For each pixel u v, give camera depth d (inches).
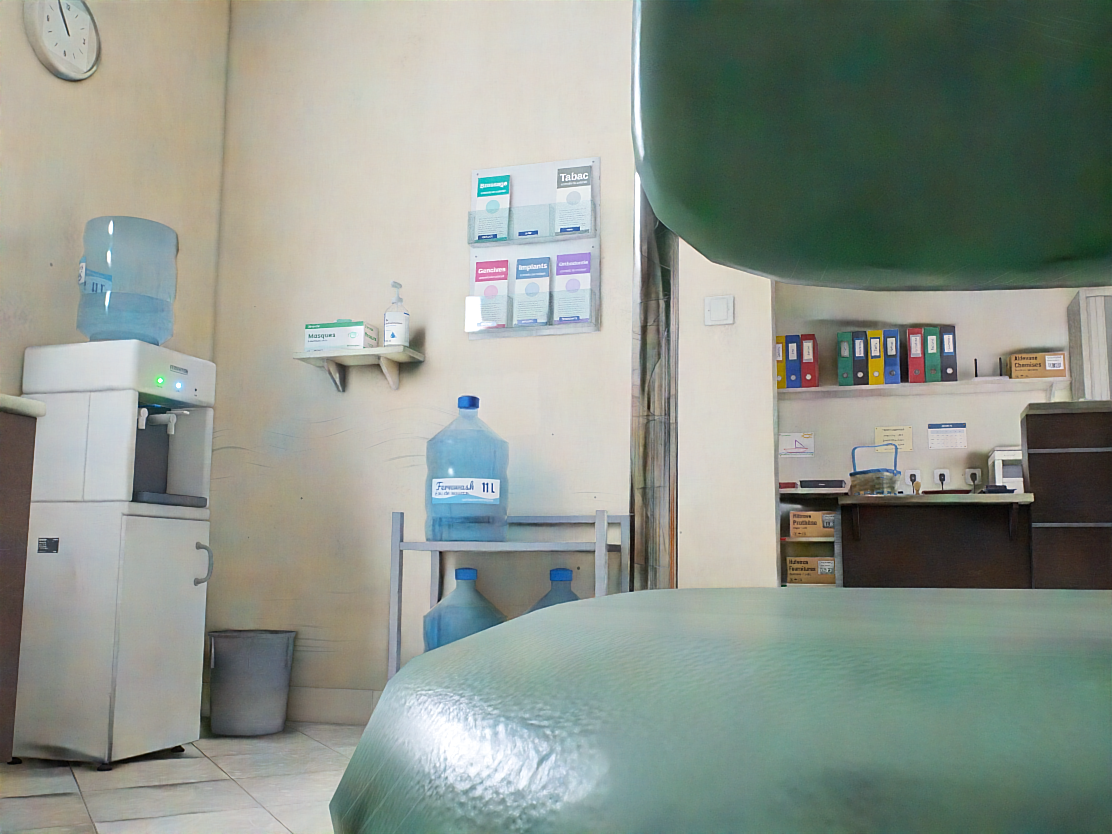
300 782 90.05
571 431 119.73
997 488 173.51
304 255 132.95
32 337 106.67
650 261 19.70
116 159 119.25
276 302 133.26
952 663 3.95
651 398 19.00
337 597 125.54
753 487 113.00
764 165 18.33
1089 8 18.17
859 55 18.63
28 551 98.92
